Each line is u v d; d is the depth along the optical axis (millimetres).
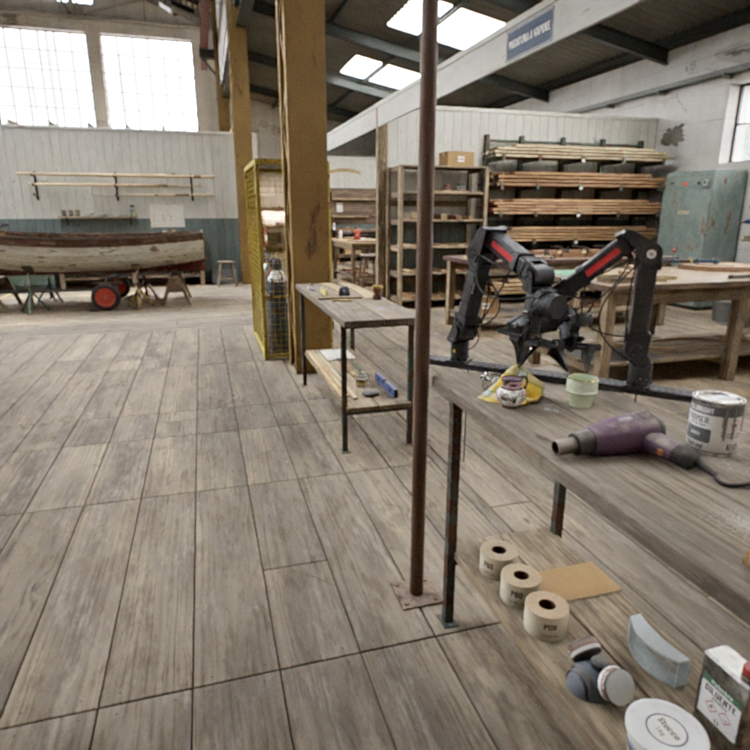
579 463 1188
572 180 8278
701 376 4806
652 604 2011
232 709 1584
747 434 3552
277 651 1800
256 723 1540
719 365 5152
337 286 4294
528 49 4267
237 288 10286
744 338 5308
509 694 1635
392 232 8337
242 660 1757
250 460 3171
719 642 1833
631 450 1217
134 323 7054
